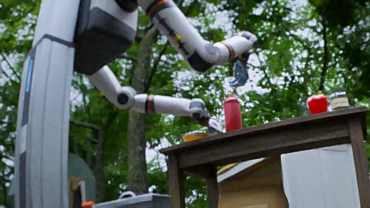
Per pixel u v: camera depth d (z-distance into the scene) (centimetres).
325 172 218.5
